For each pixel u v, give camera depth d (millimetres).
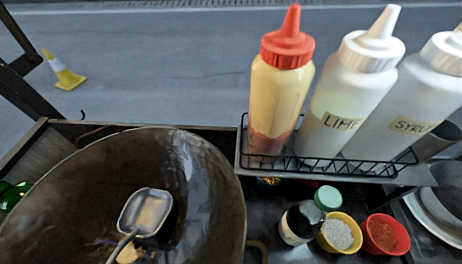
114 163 424
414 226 414
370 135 286
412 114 230
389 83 203
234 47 2881
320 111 256
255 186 512
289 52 195
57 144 493
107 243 368
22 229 320
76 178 390
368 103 219
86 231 368
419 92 213
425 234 404
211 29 3285
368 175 333
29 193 341
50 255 325
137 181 431
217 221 350
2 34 3403
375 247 372
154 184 433
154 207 406
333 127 258
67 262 329
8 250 299
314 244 425
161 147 438
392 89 239
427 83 204
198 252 336
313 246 423
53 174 368
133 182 429
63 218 360
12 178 401
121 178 425
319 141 290
